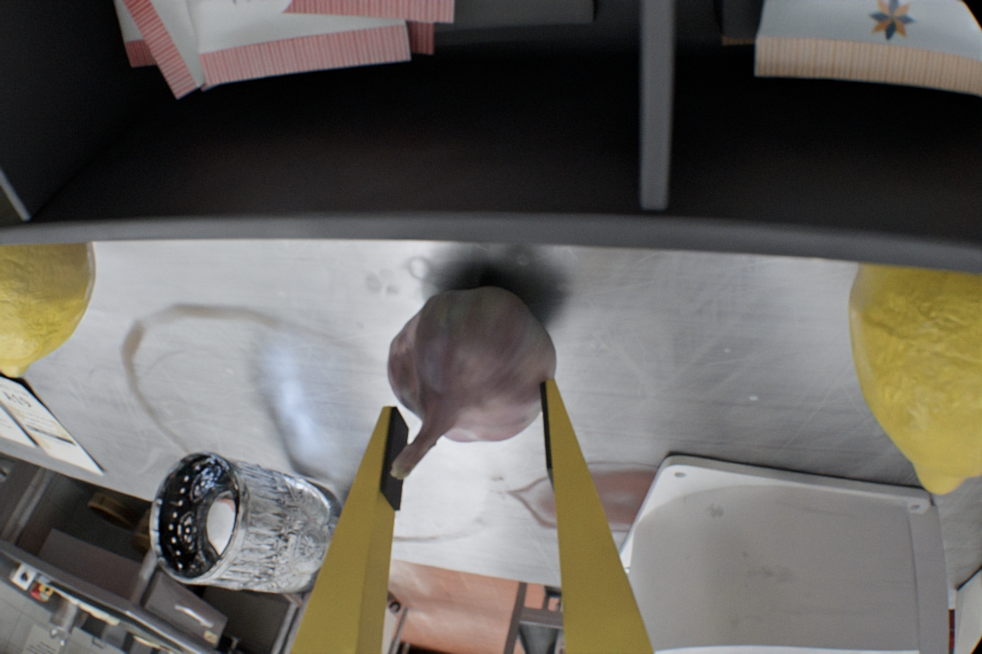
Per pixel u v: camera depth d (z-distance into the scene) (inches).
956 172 3.20
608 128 4.02
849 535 8.53
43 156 4.72
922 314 4.07
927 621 7.69
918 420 4.35
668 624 8.74
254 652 109.76
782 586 8.12
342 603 5.63
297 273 8.49
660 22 2.50
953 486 4.85
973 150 3.36
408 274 7.98
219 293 9.29
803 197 3.21
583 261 7.12
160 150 5.09
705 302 7.13
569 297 7.61
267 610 104.33
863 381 5.02
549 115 4.27
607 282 7.28
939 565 8.32
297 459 13.22
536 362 7.08
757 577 8.35
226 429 13.03
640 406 8.92
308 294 8.78
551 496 11.68
